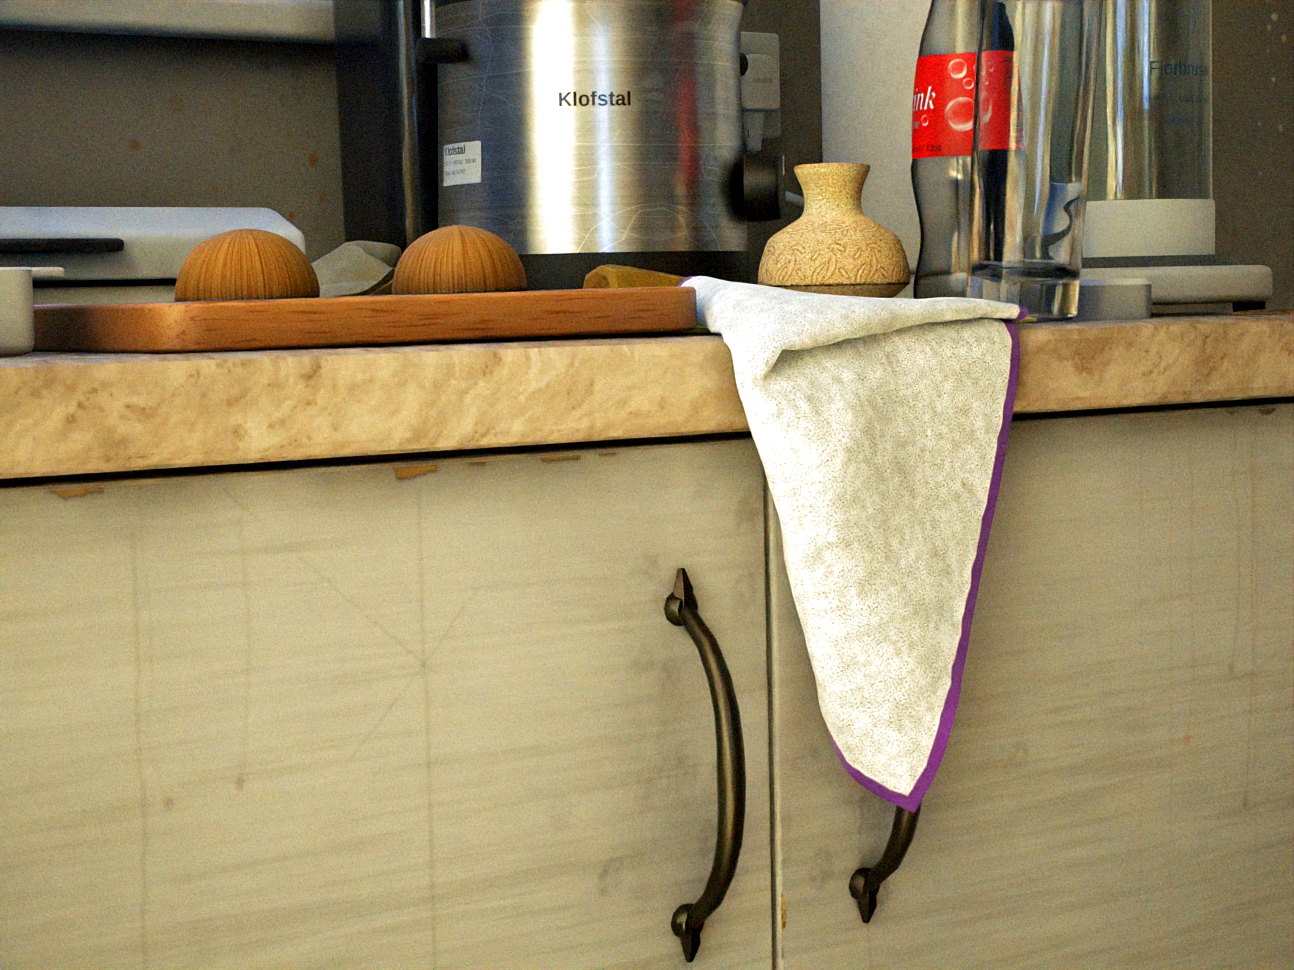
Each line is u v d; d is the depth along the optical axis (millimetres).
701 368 916
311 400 821
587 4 1224
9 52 1362
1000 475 993
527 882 906
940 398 973
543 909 911
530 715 903
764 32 1674
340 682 855
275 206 1464
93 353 868
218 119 1439
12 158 1367
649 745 936
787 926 982
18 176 1369
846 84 1384
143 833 815
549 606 905
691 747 948
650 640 934
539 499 900
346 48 1486
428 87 1521
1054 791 1067
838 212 1216
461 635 884
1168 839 1112
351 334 867
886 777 963
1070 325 1036
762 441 914
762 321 925
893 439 949
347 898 862
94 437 776
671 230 1245
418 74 1516
